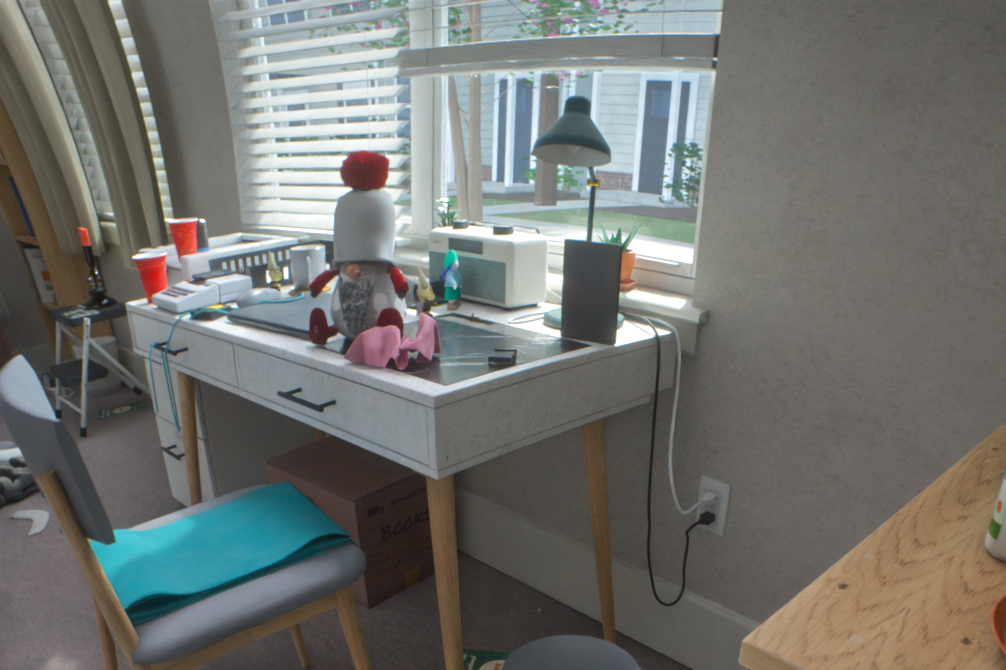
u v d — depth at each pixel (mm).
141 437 2729
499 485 1939
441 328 1299
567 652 1419
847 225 1138
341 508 1745
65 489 817
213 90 1929
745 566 1593
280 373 1224
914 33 924
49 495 801
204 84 1942
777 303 1281
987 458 826
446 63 1427
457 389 1032
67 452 774
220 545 1183
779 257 1235
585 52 1229
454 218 1640
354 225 1085
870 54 973
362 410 1120
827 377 1293
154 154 2319
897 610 545
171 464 2143
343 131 1704
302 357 1157
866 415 1283
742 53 1080
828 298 1221
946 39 905
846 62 999
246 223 2124
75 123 2607
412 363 1119
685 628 1755
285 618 1162
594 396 1278
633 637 1872
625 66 1203
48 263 2827
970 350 1121
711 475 1539
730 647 1699
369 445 1145
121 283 2929
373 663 1718
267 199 2136
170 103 2095
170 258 1808
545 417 1204
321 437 2122
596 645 1406
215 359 1359
